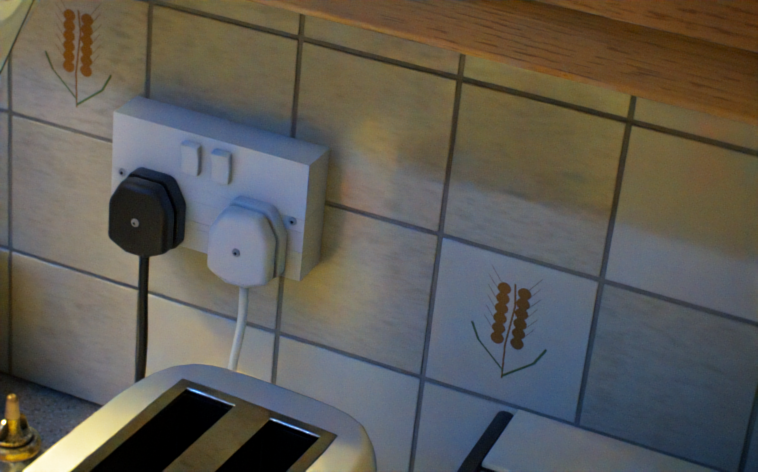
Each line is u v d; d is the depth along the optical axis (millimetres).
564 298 1150
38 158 1281
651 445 1167
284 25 1154
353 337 1231
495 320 1178
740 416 1132
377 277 1203
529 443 1033
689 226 1094
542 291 1155
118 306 1305
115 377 1334
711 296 1107
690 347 1127
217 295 1264
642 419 1162
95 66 1228
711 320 1113
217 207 1194
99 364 1335
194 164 1182
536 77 1097
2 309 1353
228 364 1220
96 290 1308
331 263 1214
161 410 1017
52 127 1265
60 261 1311
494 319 1178
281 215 1175
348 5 795
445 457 1239
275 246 1173
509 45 771
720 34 708
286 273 1192
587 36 755
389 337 1218
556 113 1100
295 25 1151
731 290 1100
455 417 1222
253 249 1161
